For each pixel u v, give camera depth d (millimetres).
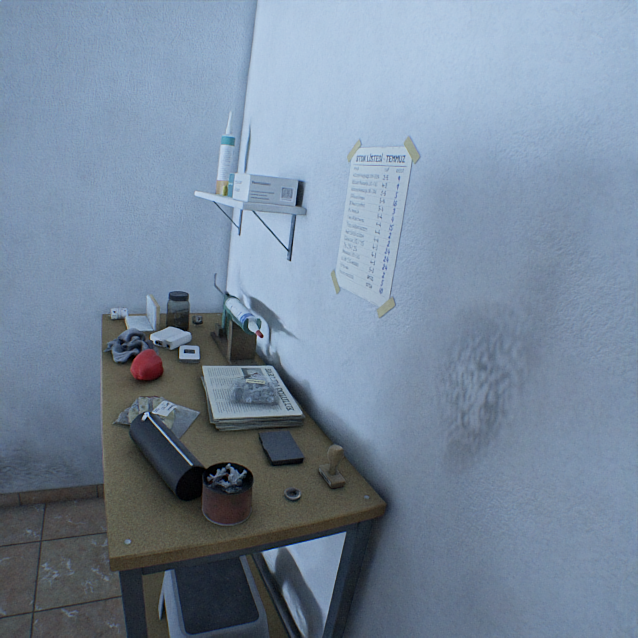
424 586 707
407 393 758
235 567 1159
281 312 1267
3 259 1390
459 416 644
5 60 1196
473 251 612
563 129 467
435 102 664
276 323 1304
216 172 1625
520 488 538
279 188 1086
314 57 1048
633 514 402
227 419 955
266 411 1000
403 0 717
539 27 480
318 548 1084
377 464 842
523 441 536
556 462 490
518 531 537
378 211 821
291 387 1213
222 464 734
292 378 1206
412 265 739
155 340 1365
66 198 1422
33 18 1188
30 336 1514
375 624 844
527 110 510
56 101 1303
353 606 926
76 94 1323
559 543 480
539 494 510
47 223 1420
